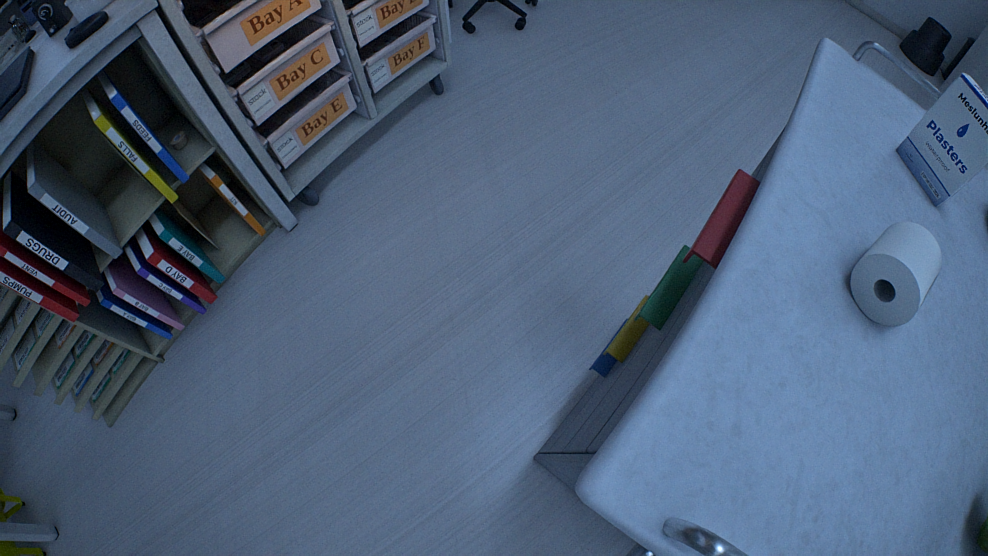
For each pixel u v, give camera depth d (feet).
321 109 3.732
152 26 1.854
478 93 5.257
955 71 5.426
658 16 6.379
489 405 3.421
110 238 2.417
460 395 3.463
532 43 5.832
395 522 2.936
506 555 2.814
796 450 0.534
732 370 0.607
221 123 2.809
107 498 2.724
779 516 0.486
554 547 2.839
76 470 2.801
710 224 1.113
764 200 0.774
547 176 4.567
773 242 0.720
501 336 3.714
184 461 3.048
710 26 6.325
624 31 6.063
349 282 3.979
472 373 3.555
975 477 0.435
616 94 5.255
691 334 0.645
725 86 5.448
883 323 0.594
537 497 3.045
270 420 3.311
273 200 3.791
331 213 4.377
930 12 6.136
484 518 2.966
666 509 0.511
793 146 0.850
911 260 0.516
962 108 0.599
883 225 0.742
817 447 0.532
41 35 1.977
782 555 0.453
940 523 0.412
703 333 0.640
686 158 4.714
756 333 0.635
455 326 3.762
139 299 2.878
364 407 3.403
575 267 4.032
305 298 3.897
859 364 0.593
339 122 4.365
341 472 3.122
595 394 2.159
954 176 0.684
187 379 3.451
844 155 0.845
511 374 3.548
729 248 0.750
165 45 2.021
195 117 2.690
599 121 4.993
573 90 5.281
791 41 6.346
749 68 5.734
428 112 5.097
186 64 2.251
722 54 5.880
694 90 5.359
